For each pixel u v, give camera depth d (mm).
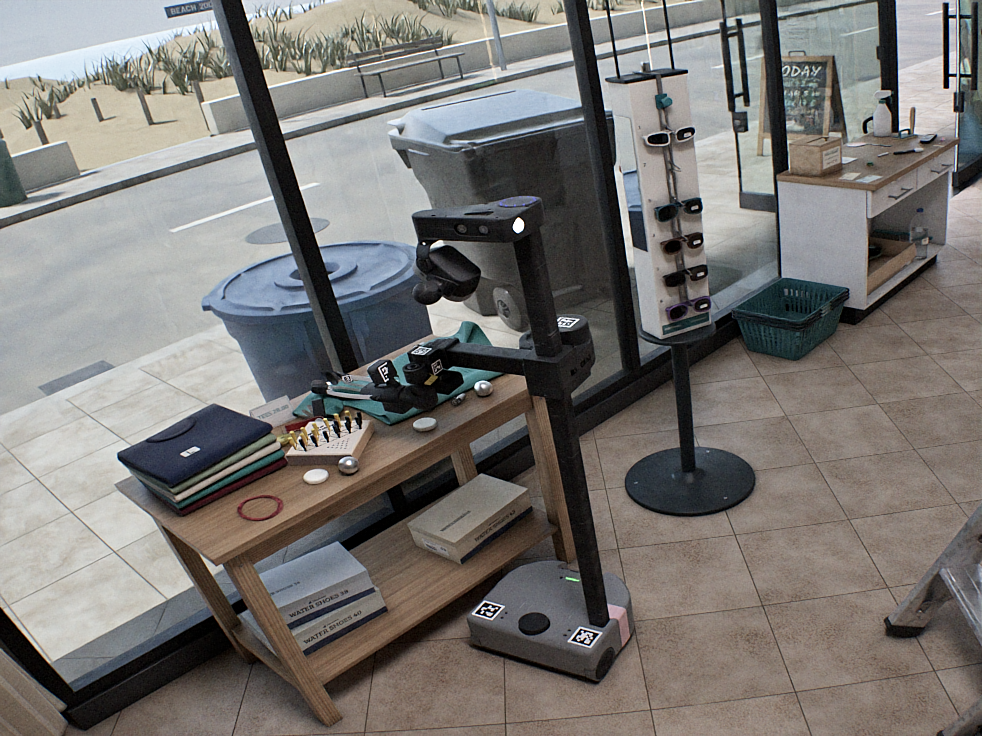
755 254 4503
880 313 3653
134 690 2127
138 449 1785
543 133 3467
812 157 3310
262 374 2757
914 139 3732
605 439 3058
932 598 1898
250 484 1828
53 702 1881
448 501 2419
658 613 2219
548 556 2510
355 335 2593
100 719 2077
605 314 4057
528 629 2023
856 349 3388
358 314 2548
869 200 3223
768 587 2240
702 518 2564
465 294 1493
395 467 1845
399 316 2663
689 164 2140
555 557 2501
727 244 4699
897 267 3711
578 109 3757
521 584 2201
